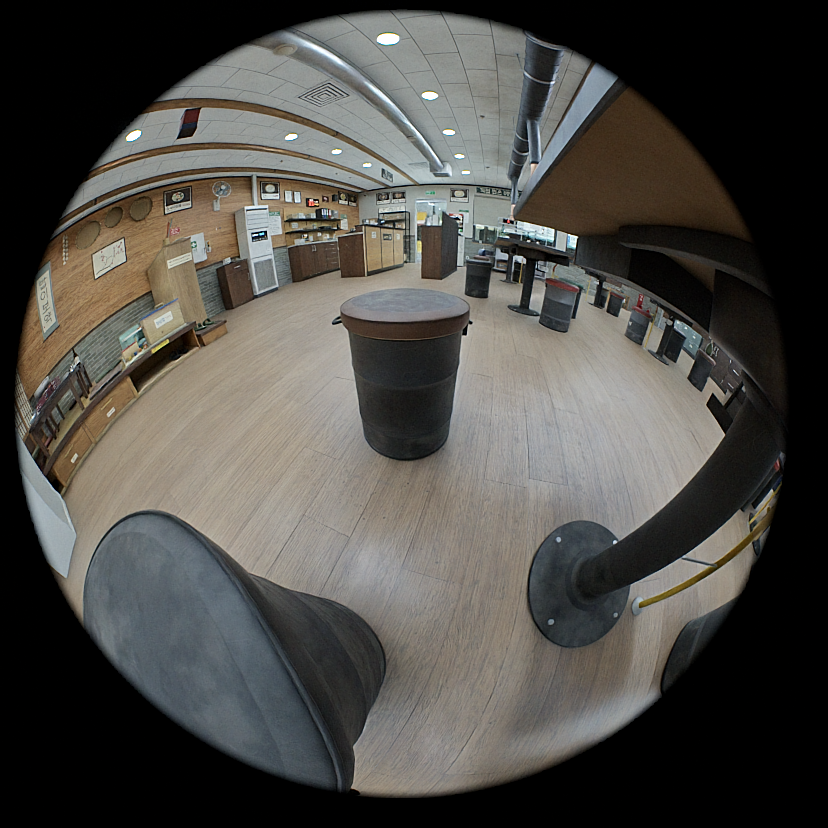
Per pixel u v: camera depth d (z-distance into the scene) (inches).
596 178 3.21
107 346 43.61
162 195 36.41
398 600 15.18
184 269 56.87
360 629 10.35
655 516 7.50
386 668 9.91
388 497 23.79
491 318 71.75
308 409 35.65
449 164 121.39
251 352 55.86
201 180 54.85
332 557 18.26
